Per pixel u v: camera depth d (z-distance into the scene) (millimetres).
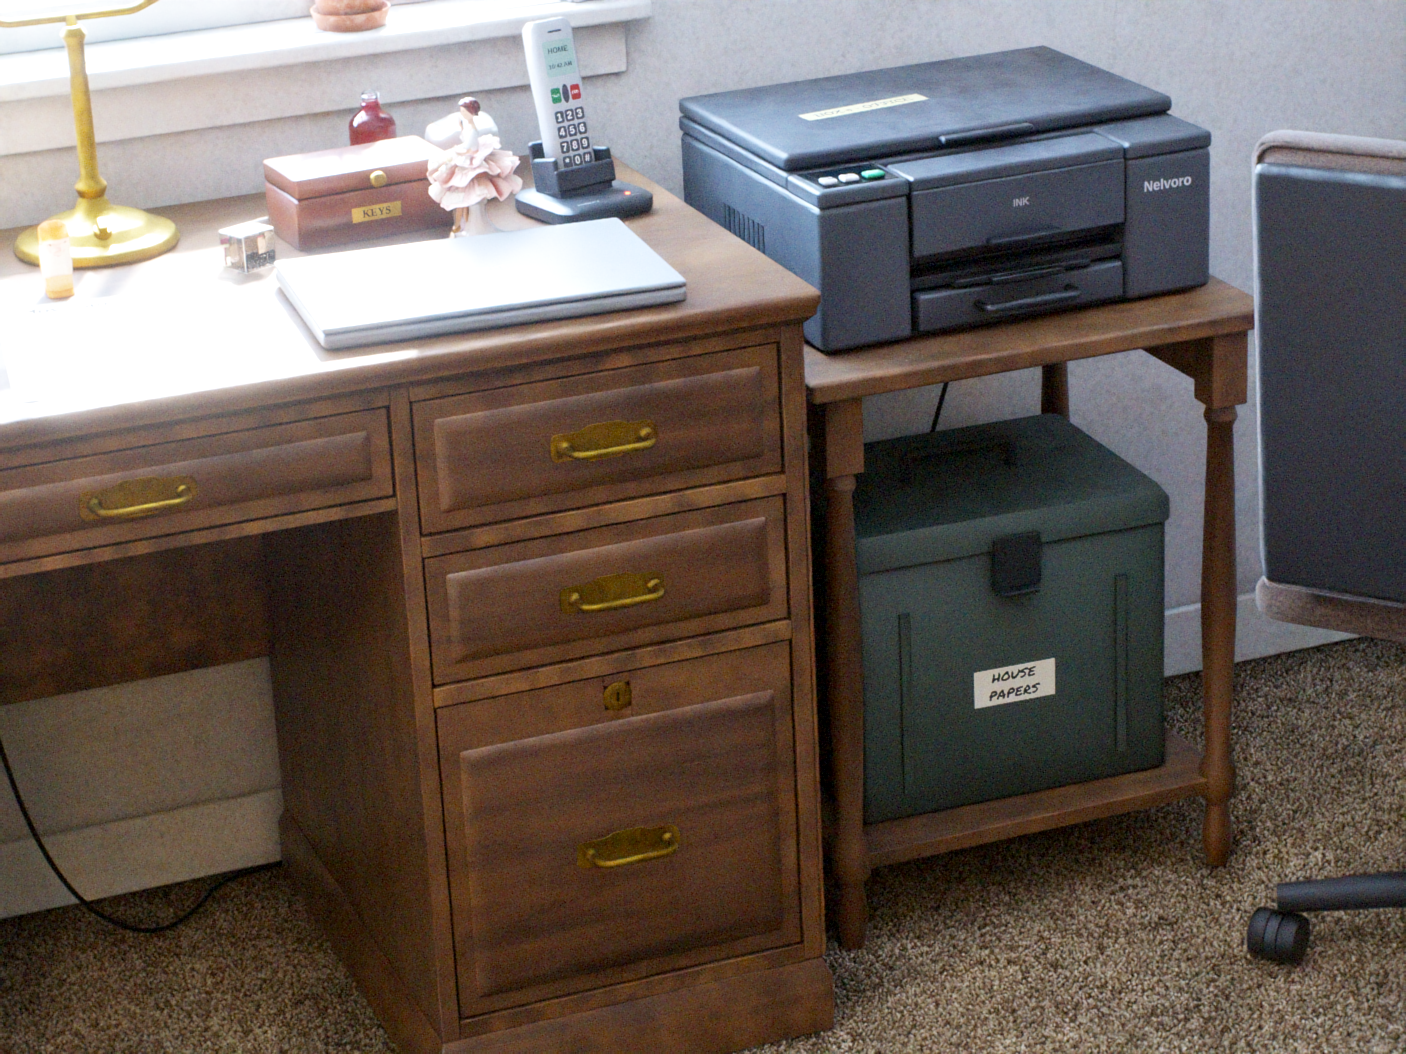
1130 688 3590
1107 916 3556
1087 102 3461
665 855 3195
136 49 3449
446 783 3131
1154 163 3397
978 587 3489
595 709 3163
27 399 2900
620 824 3206
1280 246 2966
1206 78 3881
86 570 3521
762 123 3440
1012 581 3486
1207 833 3636
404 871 3241
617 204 3328
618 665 3155
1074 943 3505
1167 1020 3350
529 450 3048
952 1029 3356
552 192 3347
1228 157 3924
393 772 3214
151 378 2938
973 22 3751
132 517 2934
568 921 3219
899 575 3453
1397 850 3670
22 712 3603
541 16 3519
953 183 3317
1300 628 4160
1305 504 3060
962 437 3696
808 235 3302
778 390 3127
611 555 3113
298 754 3601
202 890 3713
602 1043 3270
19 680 3533
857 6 3694
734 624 3188
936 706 3518
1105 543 3522
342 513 3010
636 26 3609
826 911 3597
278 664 3618
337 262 3162
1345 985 3401
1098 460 3611
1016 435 3695
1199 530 4074
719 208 3502
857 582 3378
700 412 3099
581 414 3056
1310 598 3156
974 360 3309
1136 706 3600
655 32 3619
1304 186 2930
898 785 3534
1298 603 3162
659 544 3128
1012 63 3629
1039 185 3353
